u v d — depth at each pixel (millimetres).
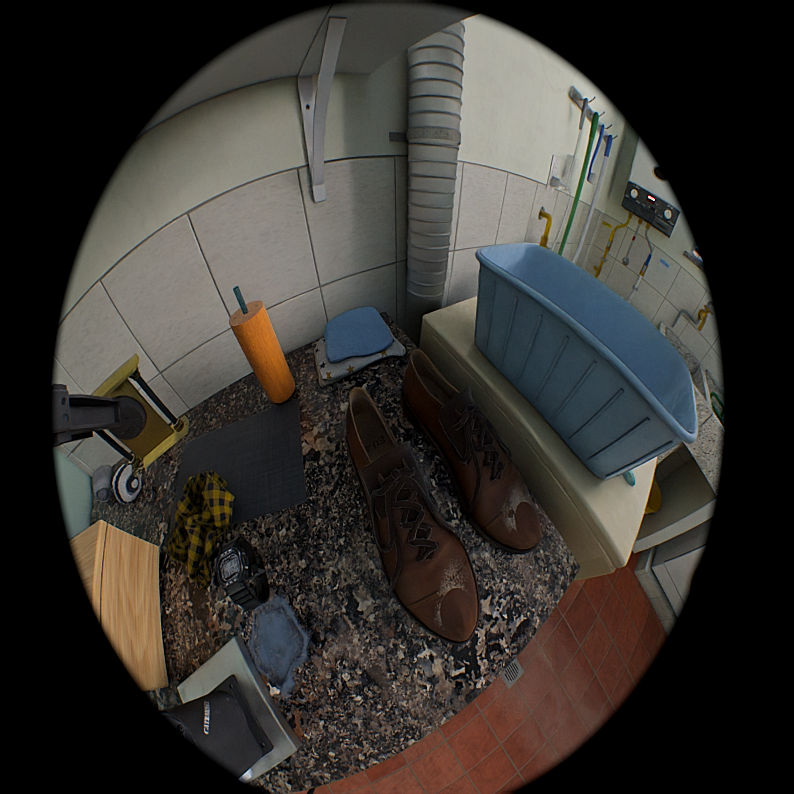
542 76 229
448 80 176
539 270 370
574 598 766
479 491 243
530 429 287
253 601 175
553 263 341
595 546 206
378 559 241
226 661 150
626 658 476
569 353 207
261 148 209
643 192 445
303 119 207
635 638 513
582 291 309
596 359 176
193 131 136
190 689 117
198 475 270
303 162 255
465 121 300
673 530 525
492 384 337
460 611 173
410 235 392
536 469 292
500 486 237
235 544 190
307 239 344
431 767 434
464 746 477
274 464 313
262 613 200
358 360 393
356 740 126
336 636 192
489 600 205
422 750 489
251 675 147
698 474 479
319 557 242
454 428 255
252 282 335
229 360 394
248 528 258
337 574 231
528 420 294
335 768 104
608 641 576
